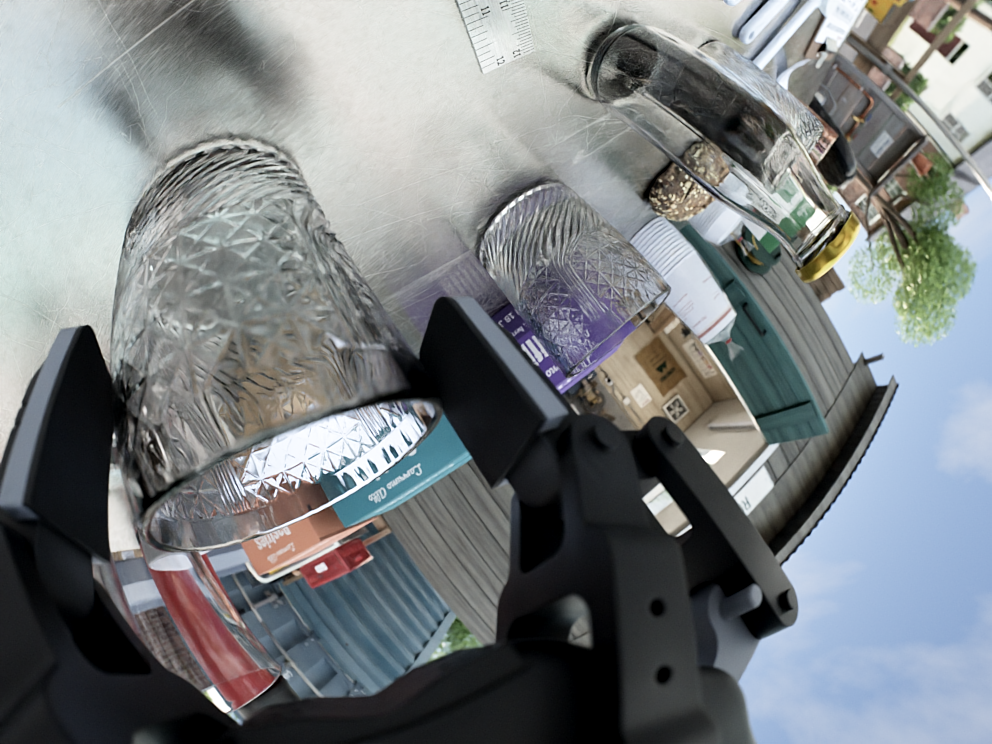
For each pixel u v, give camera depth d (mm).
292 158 91
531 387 61
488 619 1840
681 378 4756
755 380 1628
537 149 161
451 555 1984
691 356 4546
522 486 62
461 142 131
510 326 318
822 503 1285
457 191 158
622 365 4986
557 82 123
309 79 70
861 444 1264
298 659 1576
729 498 53
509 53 97
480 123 127
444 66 92
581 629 1709
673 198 272
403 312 225
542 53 103
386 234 155
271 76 61
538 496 59
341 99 83
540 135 152
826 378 1663
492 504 2011
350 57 71
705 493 52
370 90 86
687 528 1732
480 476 2060
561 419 60
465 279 238
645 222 357
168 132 50
